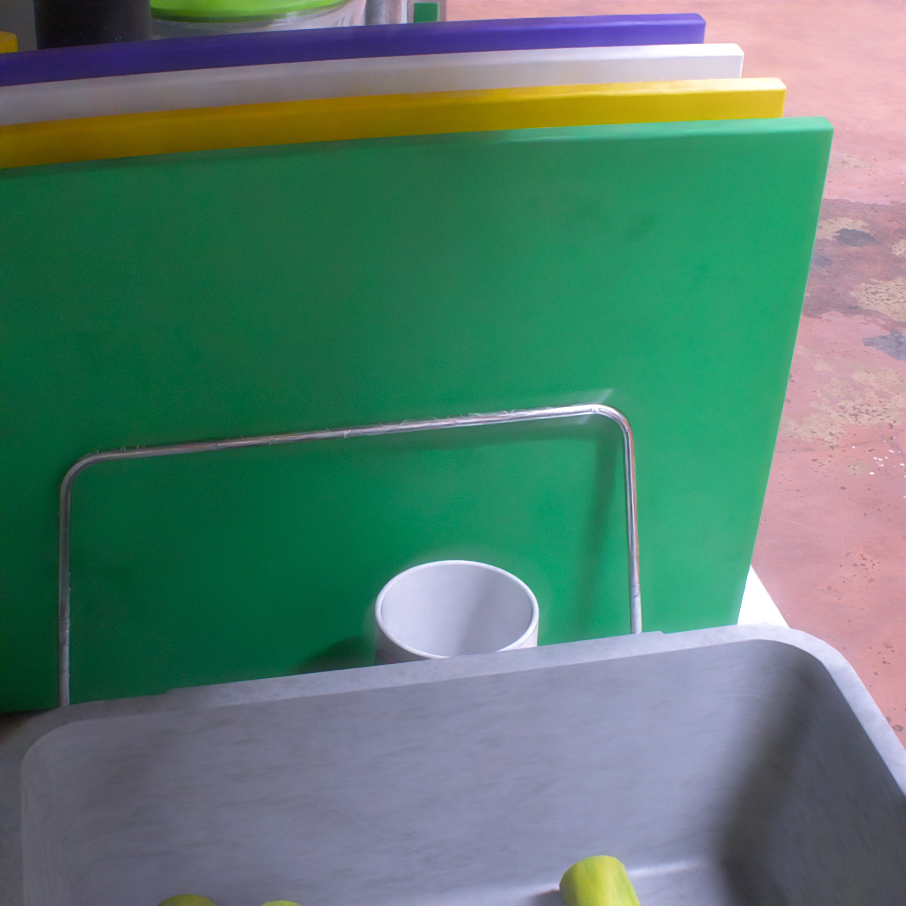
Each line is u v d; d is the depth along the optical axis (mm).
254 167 663
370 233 693
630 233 717
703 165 702
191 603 803
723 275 741
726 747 723
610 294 736
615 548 834
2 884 576
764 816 728
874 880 635
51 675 816
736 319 758
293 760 682
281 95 762
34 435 724
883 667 1282
